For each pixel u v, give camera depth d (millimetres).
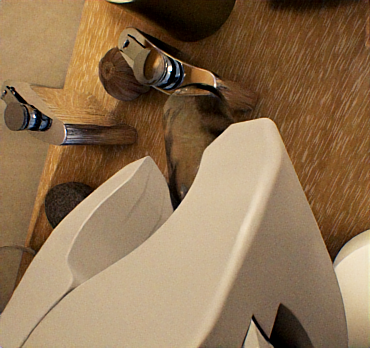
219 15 345
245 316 72
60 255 107
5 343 87
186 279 74
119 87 344
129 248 134
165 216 154
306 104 335
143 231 141
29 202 521
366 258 250
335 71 322
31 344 82
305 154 339
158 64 251
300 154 341
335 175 330
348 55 316
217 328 64
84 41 442
